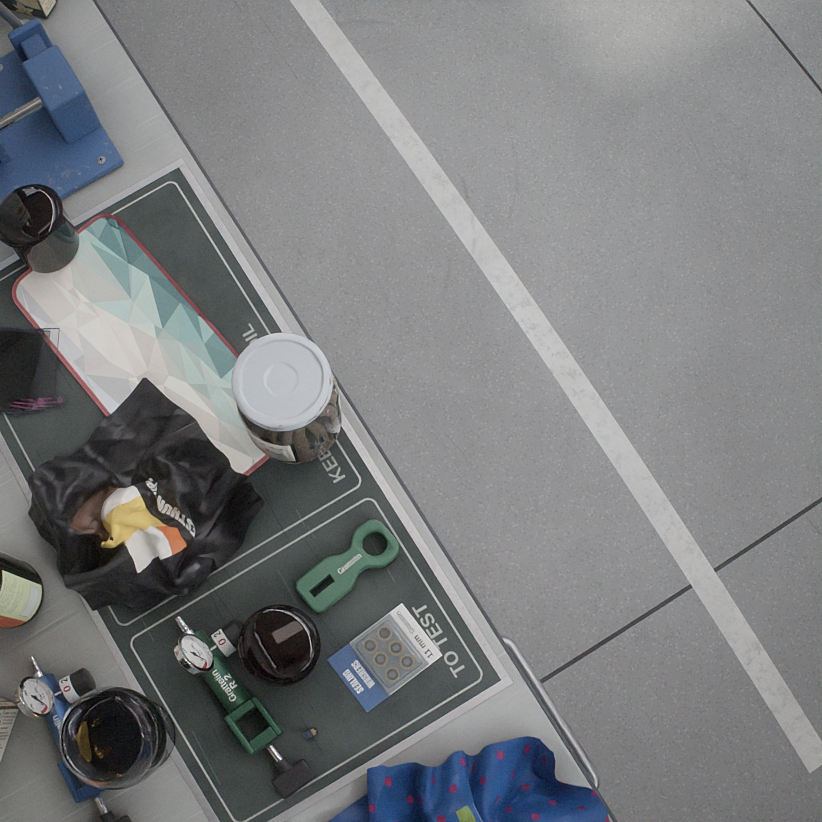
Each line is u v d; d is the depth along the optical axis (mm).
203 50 2157
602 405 2019
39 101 1087
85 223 1126
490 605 1955
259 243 2078
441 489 1992
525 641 1943
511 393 2024
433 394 2024
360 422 1088
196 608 1053
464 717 1035
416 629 1049
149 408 1076
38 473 1015
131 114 1149
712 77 2146
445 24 2167
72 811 1019
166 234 1123
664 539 1975
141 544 1009
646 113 2130
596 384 2027
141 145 1142
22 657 1045
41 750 1029
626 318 2050
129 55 1165
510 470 1998
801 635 1943
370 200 2094
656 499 1988
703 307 2055
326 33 2163
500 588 1960
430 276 2065
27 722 1034
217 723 1034
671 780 1898
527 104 2132
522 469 1999
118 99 1153
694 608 1953
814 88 2144
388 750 1029
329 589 1042
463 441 2008
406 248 2076
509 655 1047
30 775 1025
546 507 1986
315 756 1028
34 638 1049
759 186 2102
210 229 1123
